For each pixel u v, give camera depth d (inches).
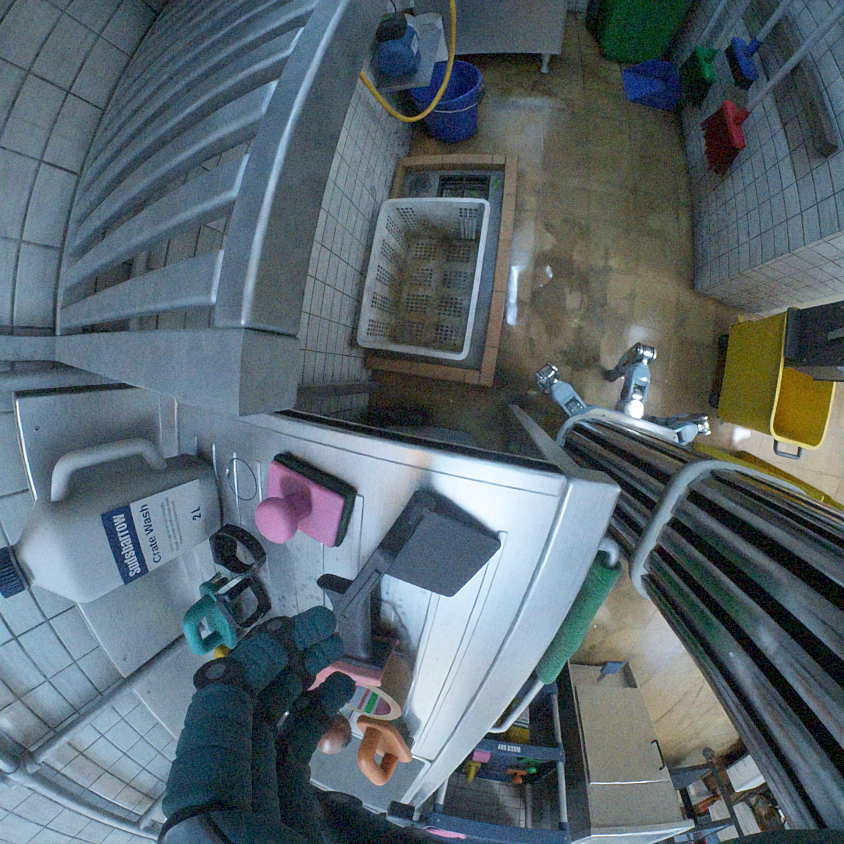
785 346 15.98
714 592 6.94
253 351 3.18
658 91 19.88
